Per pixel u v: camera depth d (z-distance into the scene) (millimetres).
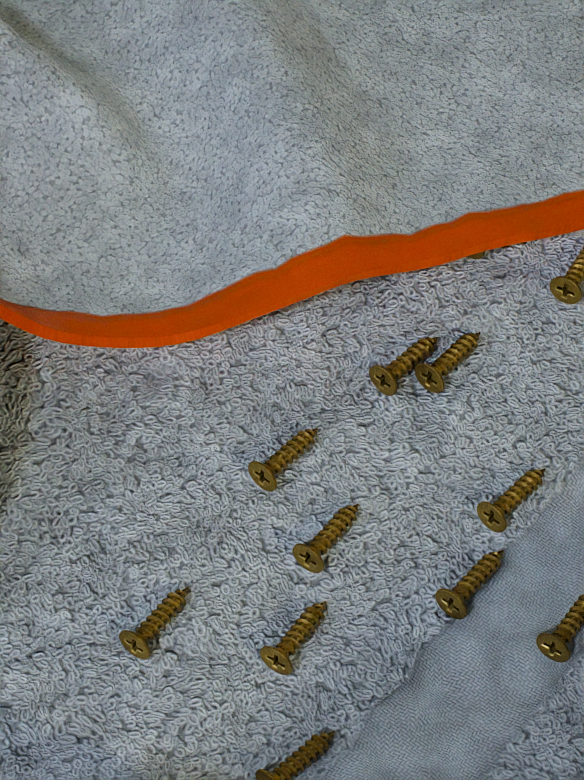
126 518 427
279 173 449
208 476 431
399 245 445
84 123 462
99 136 462
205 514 427
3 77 463
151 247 457
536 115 473
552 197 459
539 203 457
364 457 433
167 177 466
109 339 439
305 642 412
